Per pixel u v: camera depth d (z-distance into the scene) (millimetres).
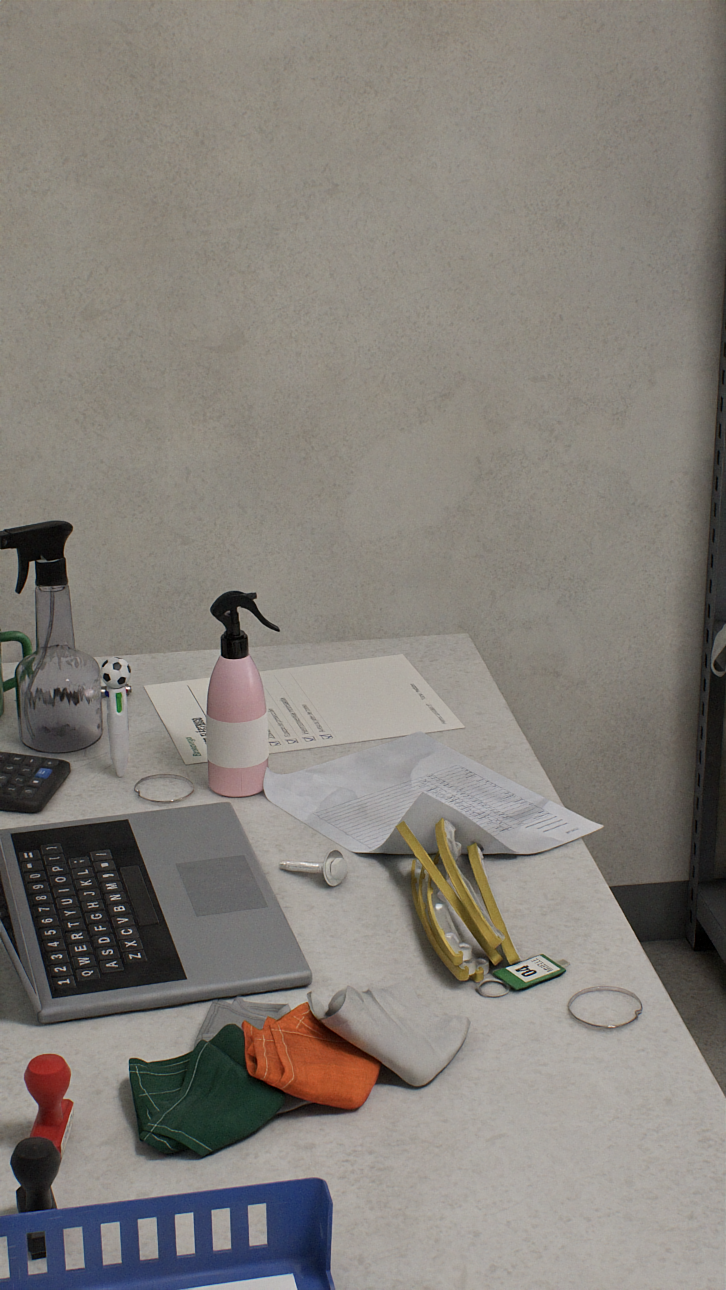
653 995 1740
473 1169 1525
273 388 2850
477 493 2951
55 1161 1432
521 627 3038
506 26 2723
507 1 2711
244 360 2830
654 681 3103
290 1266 1421
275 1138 1561
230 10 2662
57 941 1791
